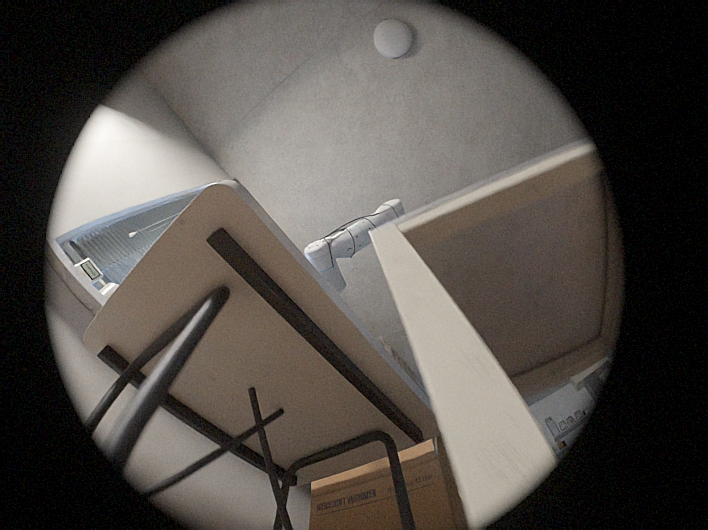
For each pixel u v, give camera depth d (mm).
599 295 381
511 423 88
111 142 1049
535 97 1685
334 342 502
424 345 142
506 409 93
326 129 1865
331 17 1519
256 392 573
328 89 1741
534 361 446
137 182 1090
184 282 447
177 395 590
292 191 2073
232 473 737
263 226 400
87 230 810
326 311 470
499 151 1894
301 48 1618
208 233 406
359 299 2523
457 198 314
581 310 394
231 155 1950
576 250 346
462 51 1587
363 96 1759
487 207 290
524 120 1775
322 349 472
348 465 718
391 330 2688
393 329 2682
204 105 1781
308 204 2118
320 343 466
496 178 307
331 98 1769
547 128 1784
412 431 587
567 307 392
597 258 350
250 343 507
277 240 410
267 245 414
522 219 328
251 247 416
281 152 1941
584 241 339
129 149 1146
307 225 2198
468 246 348
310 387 561
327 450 662
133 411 186
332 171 2000
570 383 3105
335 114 1818
